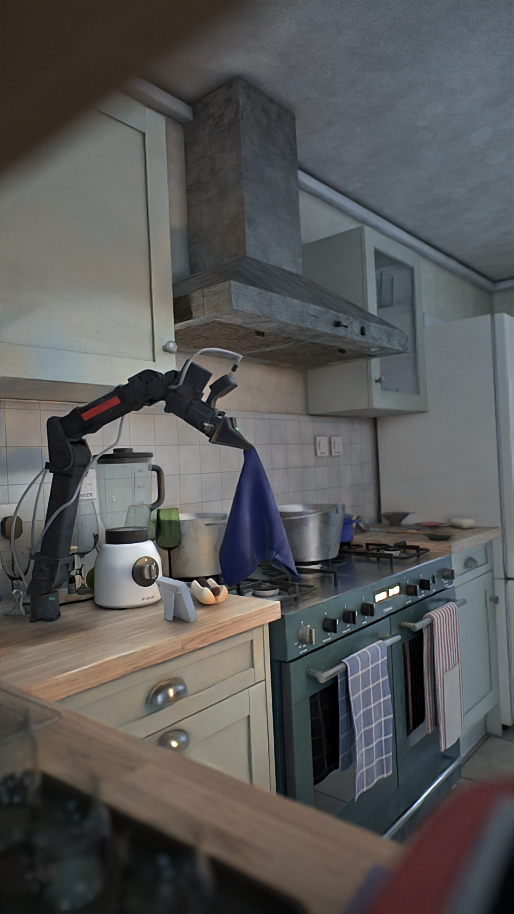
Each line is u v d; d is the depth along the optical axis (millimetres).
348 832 528
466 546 2305
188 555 1708
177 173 2080
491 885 194
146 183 1556
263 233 2002
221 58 1862
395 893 190
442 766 2055
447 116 2240
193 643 1197
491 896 193
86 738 737
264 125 2032
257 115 2005
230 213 1973
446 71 1976
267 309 1621
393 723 1786
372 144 2415
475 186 2839
